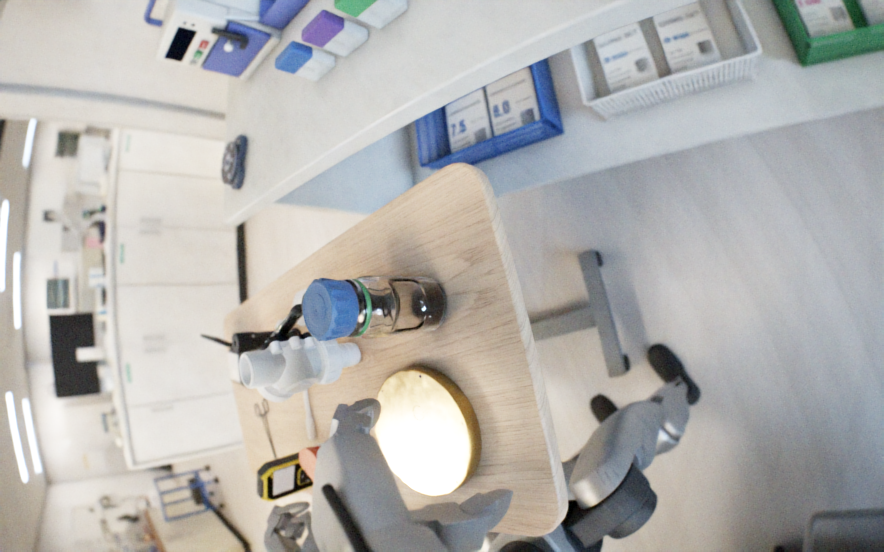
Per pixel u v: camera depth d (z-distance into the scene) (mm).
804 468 665
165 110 1117
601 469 443
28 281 5162
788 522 667
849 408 597
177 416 2300
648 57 665
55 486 4770
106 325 2480
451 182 412
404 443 439
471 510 214
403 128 1188
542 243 1241
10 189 3942
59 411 5286
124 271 2170
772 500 714
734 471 805
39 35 608
